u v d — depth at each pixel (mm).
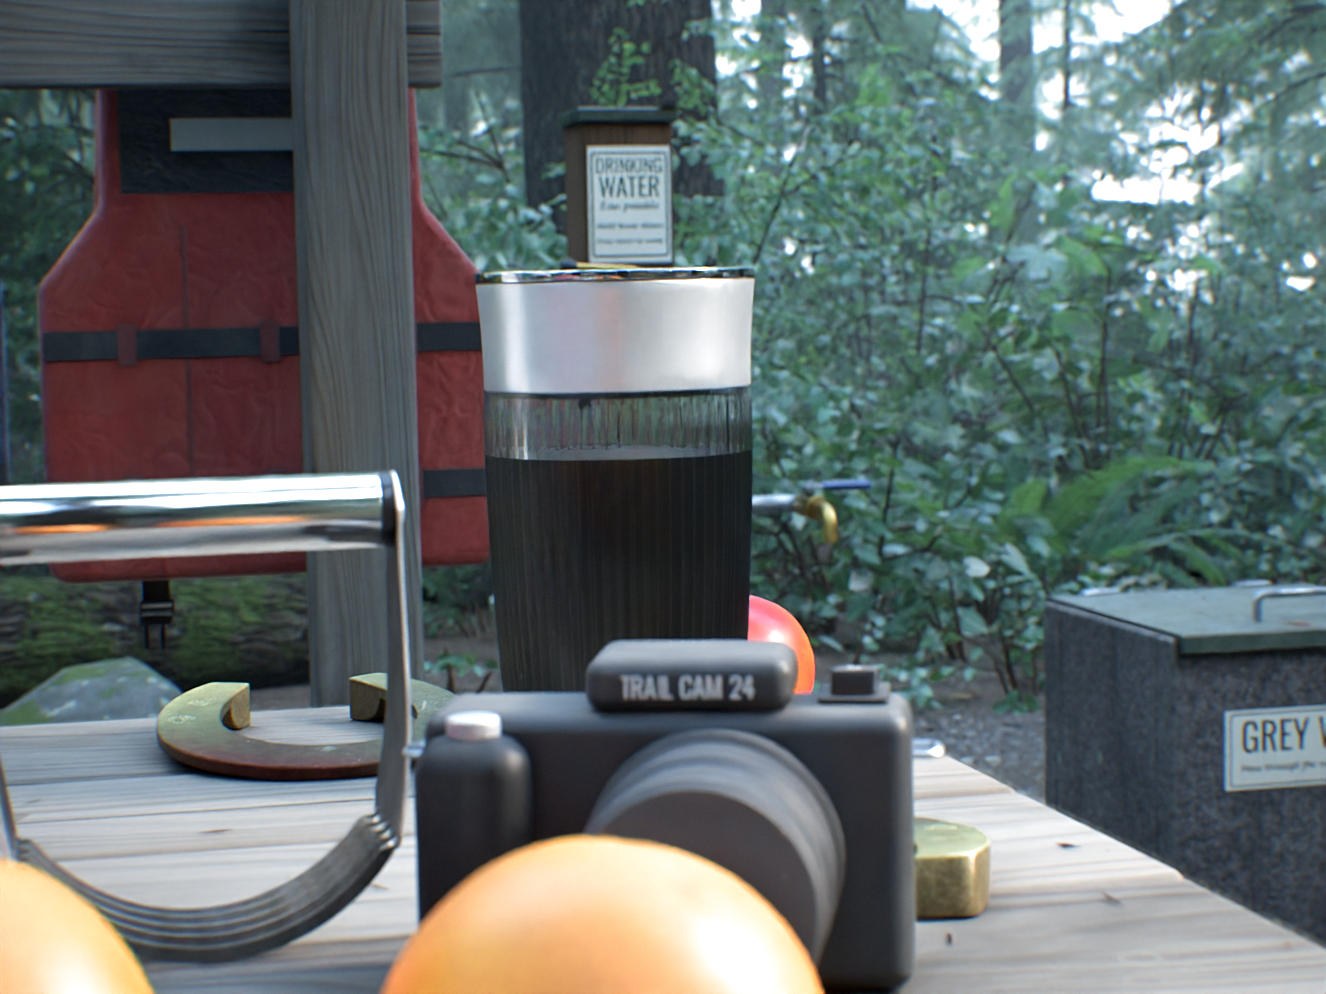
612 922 391
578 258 3860
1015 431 8470
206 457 2245
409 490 2155
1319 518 9243
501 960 391
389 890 724
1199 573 8297
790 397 7128
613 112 3799
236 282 2252
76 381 2218
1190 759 3503
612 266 3738
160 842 794
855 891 602
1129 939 653
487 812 593
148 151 2233
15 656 5948
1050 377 11551
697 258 7141
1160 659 3518
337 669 2152
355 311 2132
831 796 601
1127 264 14306
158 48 2164
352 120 2120
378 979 630
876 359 11091
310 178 2115
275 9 2185
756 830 548
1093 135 24778
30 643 5964
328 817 827
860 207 7990
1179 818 3506
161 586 2347
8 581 6040
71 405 2217
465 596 7984
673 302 843
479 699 629
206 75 2175
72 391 2218
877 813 600
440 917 409
